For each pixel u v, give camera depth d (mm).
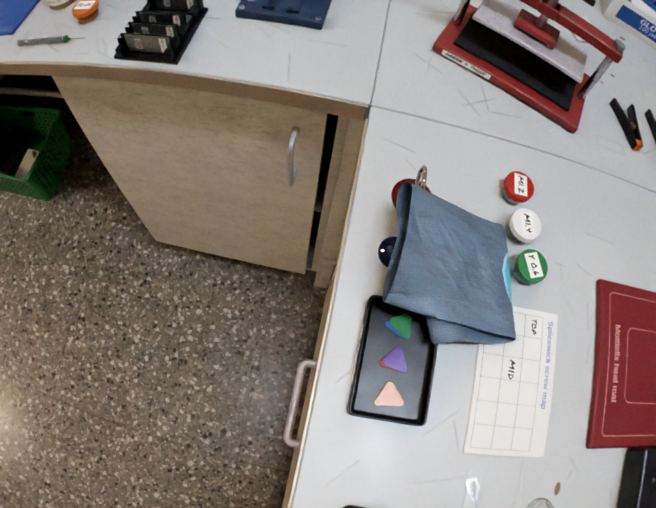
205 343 1214
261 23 537
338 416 372
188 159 738
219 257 1311
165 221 1046
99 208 1336
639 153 520
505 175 478
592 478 357
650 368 396
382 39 543
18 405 1072
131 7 541
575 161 499
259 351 1220
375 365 387
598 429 369
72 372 1138
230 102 571
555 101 506
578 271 442
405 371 384
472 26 542
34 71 515
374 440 366
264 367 1205
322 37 534
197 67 501
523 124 510
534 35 472
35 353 1142
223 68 503
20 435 1036
